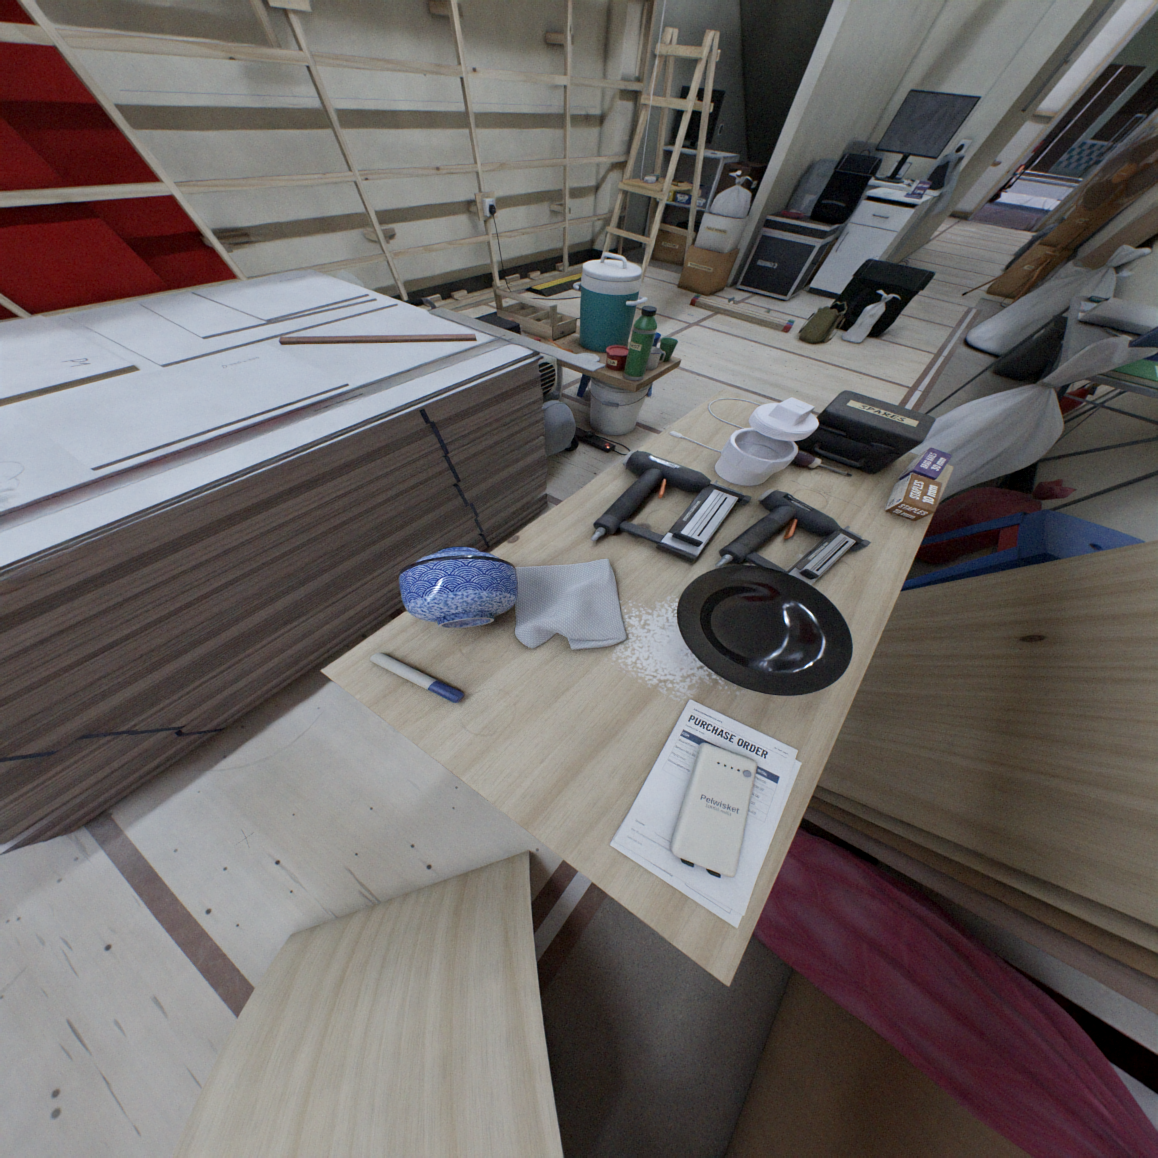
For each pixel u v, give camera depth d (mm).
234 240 1690
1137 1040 416
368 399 649
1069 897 446
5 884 744
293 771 891
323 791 872
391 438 689
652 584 521
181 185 1400
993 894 507
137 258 1471
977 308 3336
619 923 772
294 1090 508
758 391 2155
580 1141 612
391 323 832
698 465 689
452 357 753
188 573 586
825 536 580
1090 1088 361
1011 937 550
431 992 588
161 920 729
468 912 701
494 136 2163
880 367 2461
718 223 2632
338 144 1634
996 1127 375
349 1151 462
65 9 1123
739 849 334
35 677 523
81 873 761
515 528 1400
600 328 1401
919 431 625
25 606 461
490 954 626
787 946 603
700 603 459
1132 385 950
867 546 594
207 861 785
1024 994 443
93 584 499
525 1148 458
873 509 649
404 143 1898
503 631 463
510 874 770
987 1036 410
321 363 710
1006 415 941
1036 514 982
